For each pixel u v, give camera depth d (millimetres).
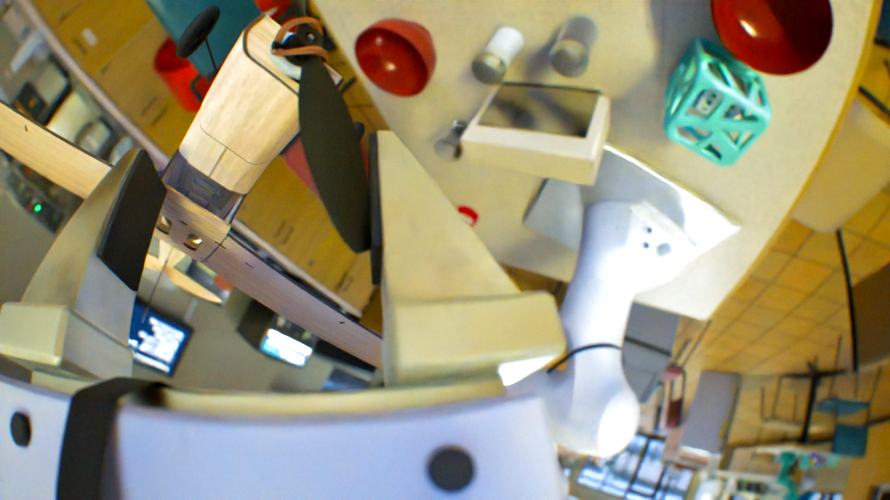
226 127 75
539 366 61
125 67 1236
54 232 1162
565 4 311
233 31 658
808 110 229
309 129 64
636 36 302
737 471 5061
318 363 7711
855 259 891
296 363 3062
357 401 51
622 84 366
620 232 511
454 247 65
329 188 64
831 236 934
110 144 1704
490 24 379
